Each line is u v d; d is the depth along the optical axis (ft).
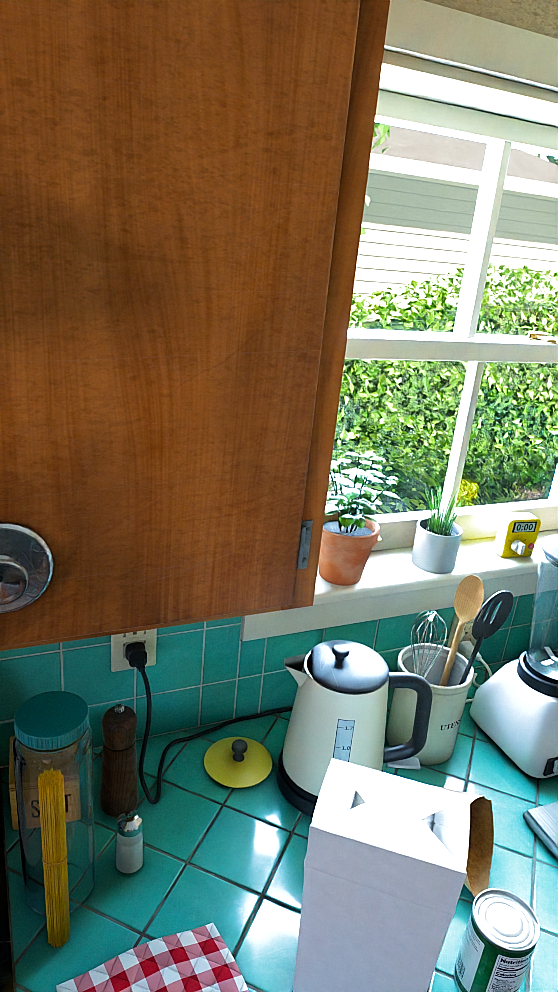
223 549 2.206
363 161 1.939
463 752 3.766
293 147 1.813
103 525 2.007
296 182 1.852
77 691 3.352
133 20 1.557
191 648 3.532
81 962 2.504
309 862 2.197
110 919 2.678
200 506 2.113
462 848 2.104
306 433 2.166
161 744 3.609
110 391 1.865
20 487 1.865
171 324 1.863
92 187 1.657
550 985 2.581
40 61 1.516
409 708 3.569
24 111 1.540
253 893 2.844
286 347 2.026
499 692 3.798
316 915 2.275
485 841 3.139
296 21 1.697
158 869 2.906
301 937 2.341
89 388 1.839
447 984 2.553
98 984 2.405
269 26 1.676
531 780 3.608
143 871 2.889
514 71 3.018
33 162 1.586
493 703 3.817
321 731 3.115
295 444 2.165
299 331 2.023
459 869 2.031
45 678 3.253
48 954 2.519
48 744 2.346
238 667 3.713
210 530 2.160
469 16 2.843
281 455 2.160
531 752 3.549
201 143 1.718
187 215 1.771
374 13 1.796
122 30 1.556
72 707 2.490
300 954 2.375
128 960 2.495
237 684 3.757
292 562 2.339
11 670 3.164
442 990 2.530
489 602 3.355
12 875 2.809
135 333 1.833
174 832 3.093
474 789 3.512
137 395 1.900
